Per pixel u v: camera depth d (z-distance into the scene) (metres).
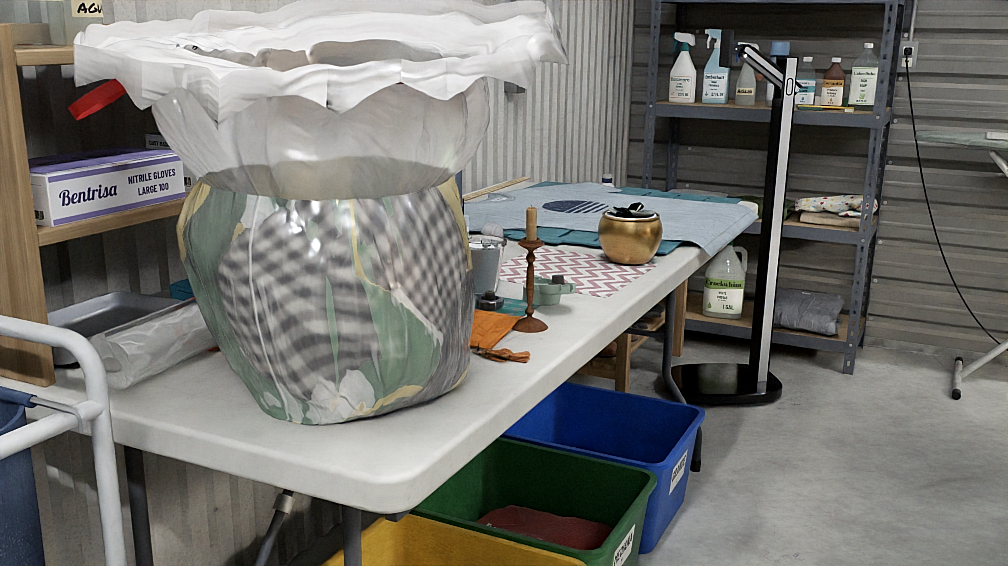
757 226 3.416
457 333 1.149
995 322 3.486
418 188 1.094
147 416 1.136
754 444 2.821
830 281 3.716
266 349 1.070
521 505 2.240
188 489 1.823
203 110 0.976
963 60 3.326
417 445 1.068
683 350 3.625
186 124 1.000
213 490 1.890
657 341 3.724
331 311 1.032
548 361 1.338
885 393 3.227
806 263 3.735
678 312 3.511
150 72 0.906
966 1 3.280
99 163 1.278
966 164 3.419
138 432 1.137
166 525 1.782
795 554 2.237
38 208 1.216
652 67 3.442
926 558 2.228
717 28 3.683
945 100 3.381
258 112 0.964
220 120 0.884
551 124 3.206
